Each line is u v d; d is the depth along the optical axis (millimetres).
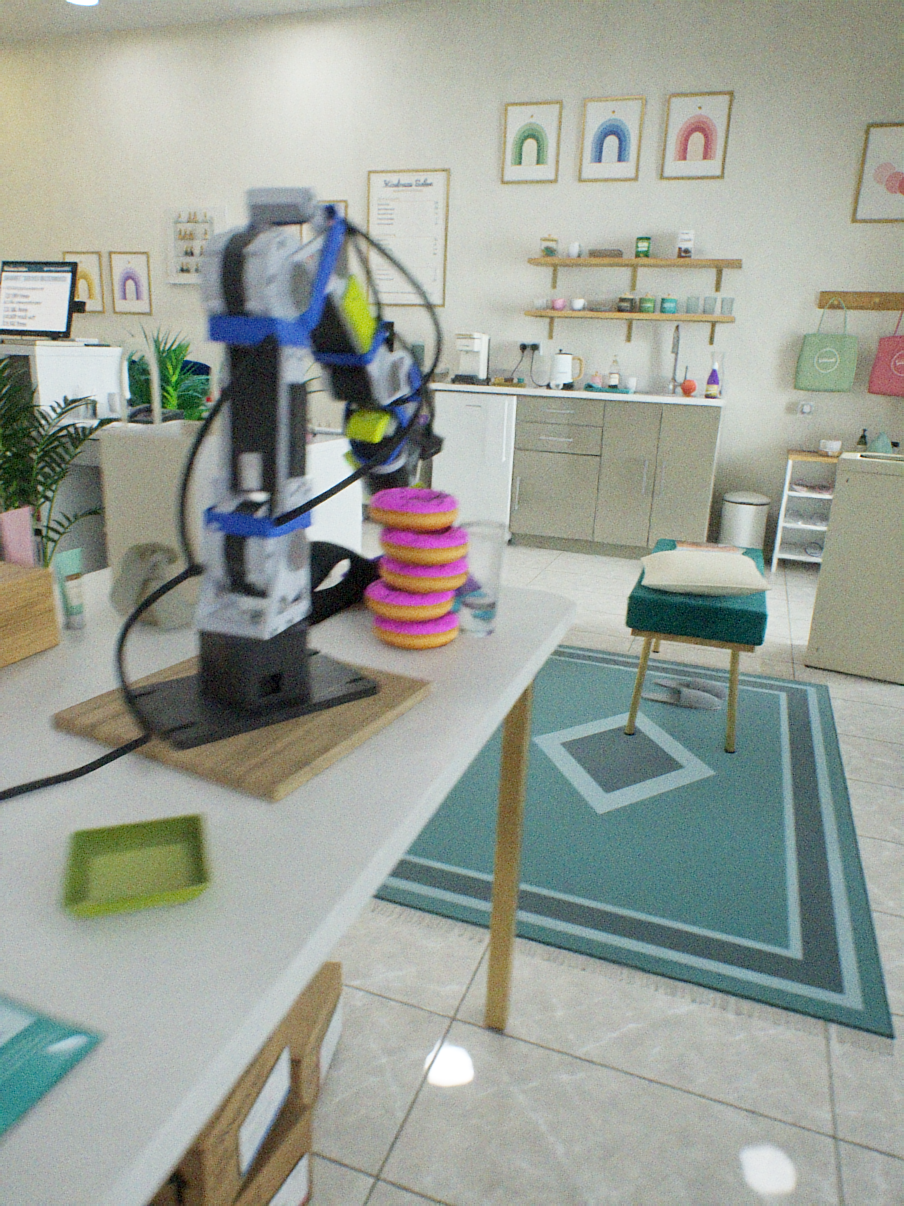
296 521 752
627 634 3407
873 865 1901
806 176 4283
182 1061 411
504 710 871
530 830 1973
